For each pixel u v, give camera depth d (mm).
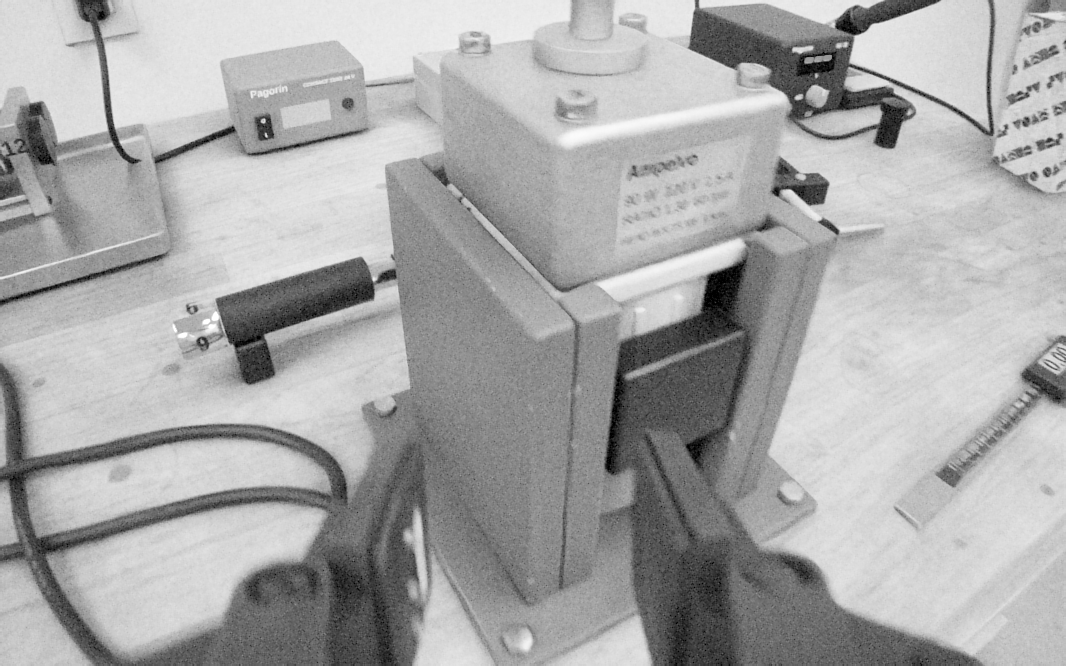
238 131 634
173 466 343
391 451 116
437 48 823
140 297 455
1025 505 338
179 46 674
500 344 221
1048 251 547
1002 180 654
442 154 288
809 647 69
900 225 567
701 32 767
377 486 102
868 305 474
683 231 232
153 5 640
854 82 778
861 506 338
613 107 205
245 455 352
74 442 351
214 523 318
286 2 706
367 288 398
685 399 257
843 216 574
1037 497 342
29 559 279
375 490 101
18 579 286
